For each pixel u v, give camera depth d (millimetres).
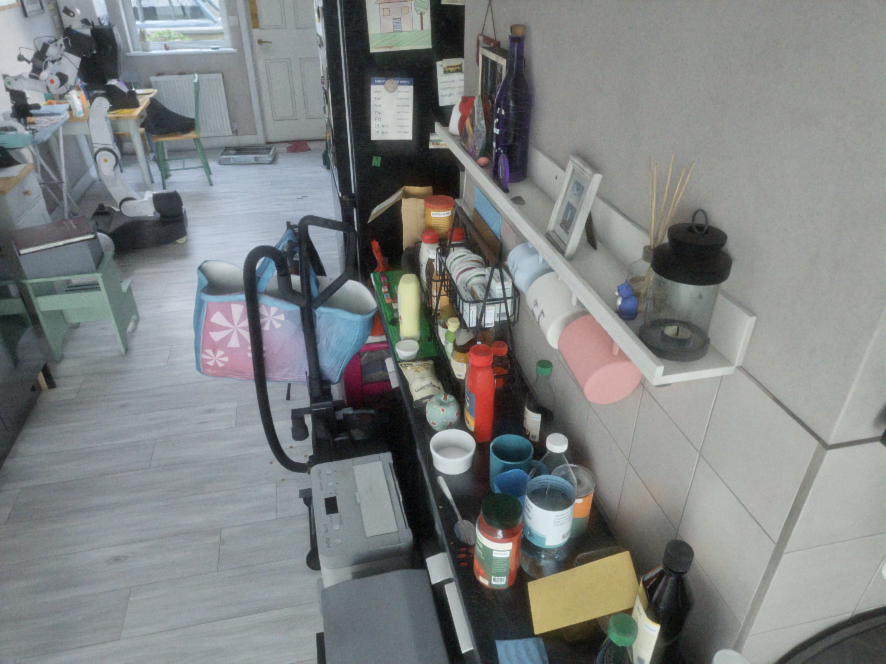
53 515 2351
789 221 645
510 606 1006
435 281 1607
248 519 2331
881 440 603
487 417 1300
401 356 1596
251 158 6115
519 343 1558
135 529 2293
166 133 5361
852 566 750
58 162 4743
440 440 1301
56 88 3633
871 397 605
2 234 3251
